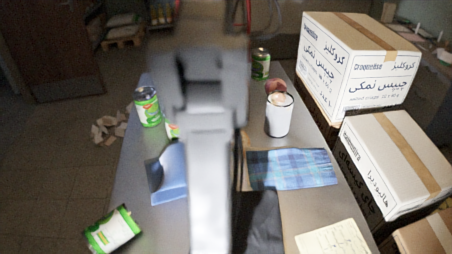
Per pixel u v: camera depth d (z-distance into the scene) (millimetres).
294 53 2775
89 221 1376
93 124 2090
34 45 1957
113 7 3654
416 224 463
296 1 2357
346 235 463
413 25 1838
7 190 1524
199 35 206
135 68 2840
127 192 576
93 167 1713
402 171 529
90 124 2092
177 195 565
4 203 1433
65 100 2422
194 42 199
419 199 468
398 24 1818
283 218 511
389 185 505
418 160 547
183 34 208
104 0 3497
